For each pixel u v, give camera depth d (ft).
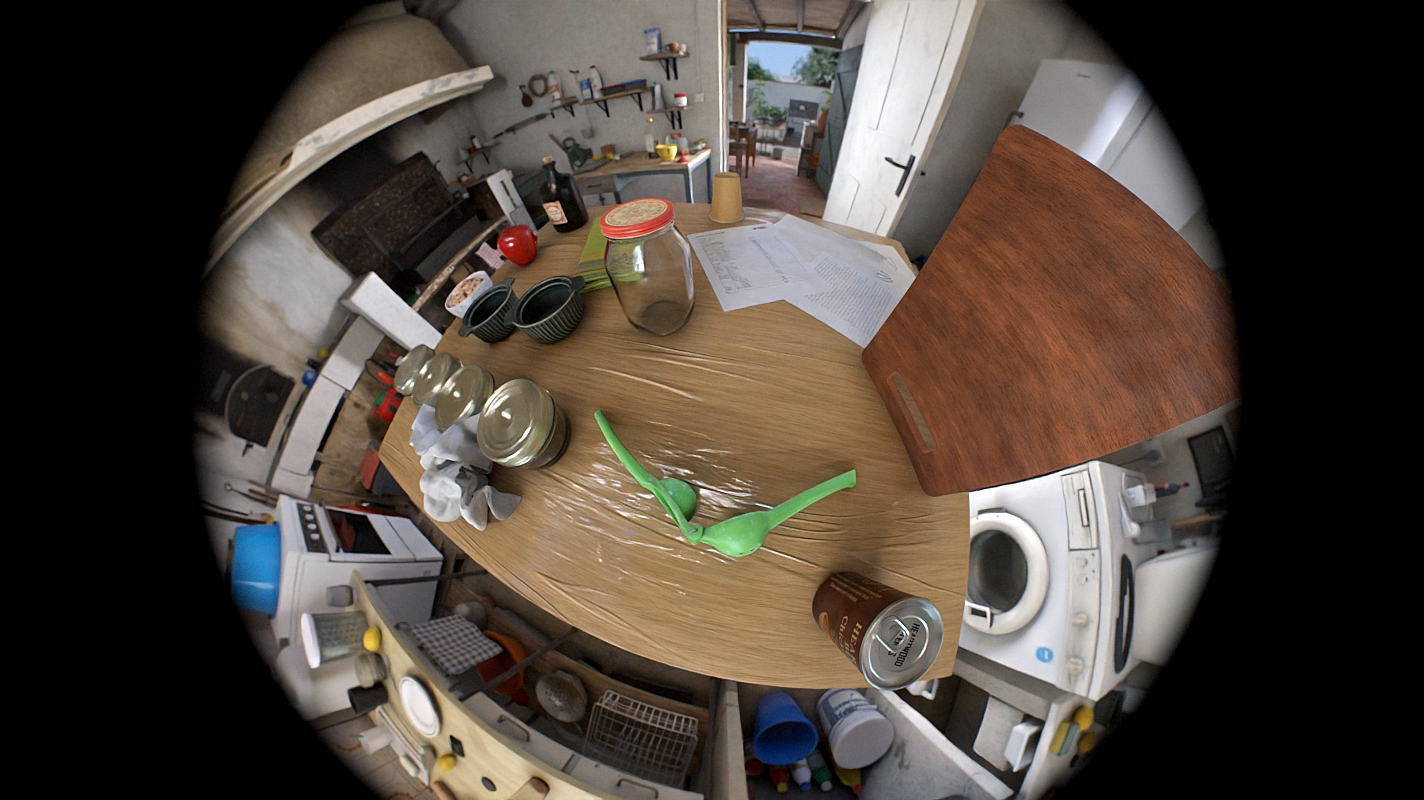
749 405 1.036
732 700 1.853
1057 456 0.302
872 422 0.983
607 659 2.513
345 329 2.258
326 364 1.899
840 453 0.928
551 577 0.712
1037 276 0.295
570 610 0.658
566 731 1.495
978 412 0.551
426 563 2.229
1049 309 0.288
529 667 1.864
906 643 0.333
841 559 0.741
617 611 0.671
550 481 0.891
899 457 0.904
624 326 1.260
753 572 0.742
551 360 1.176
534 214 6.341
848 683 0.506
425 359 0.941
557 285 1.248
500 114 3.653
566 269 1.567
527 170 5.577
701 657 0.597
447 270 3.950
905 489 0.840
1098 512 0.602
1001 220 0.331
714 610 0.681
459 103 2.740
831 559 0.745
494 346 1.253
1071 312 0.237
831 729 1.489
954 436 0.655
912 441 0.870
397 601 1.515
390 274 3.335
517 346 1.238
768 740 1.618
